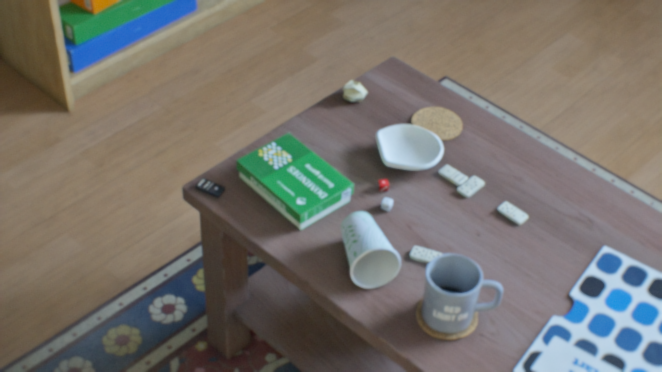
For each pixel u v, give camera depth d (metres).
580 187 1.782
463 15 2.923
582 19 2.937
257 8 2.902
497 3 2.977
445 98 1.946
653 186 2.433
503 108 2.623
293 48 2.770
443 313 1.495
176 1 2.649
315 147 1.827
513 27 2.891
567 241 1.686
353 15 2.898
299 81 2.666
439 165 1.807
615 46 2.847
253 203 1.717
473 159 1.823
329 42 2.798
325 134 1.854
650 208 1.752
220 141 2.481
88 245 2.215
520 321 1.558
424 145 1.820
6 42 2.596
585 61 2.788
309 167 1.729
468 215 1.719
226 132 2.506
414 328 1.539
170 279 2.148
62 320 2.063
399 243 1.665
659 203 2.383
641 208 1.751
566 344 1.524
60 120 2.511
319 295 1.586
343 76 2.690
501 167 1.811
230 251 1.811
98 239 2.229
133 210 2.298
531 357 1.503
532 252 1.664
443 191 1.759
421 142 1.825
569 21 2.926
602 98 2.672
